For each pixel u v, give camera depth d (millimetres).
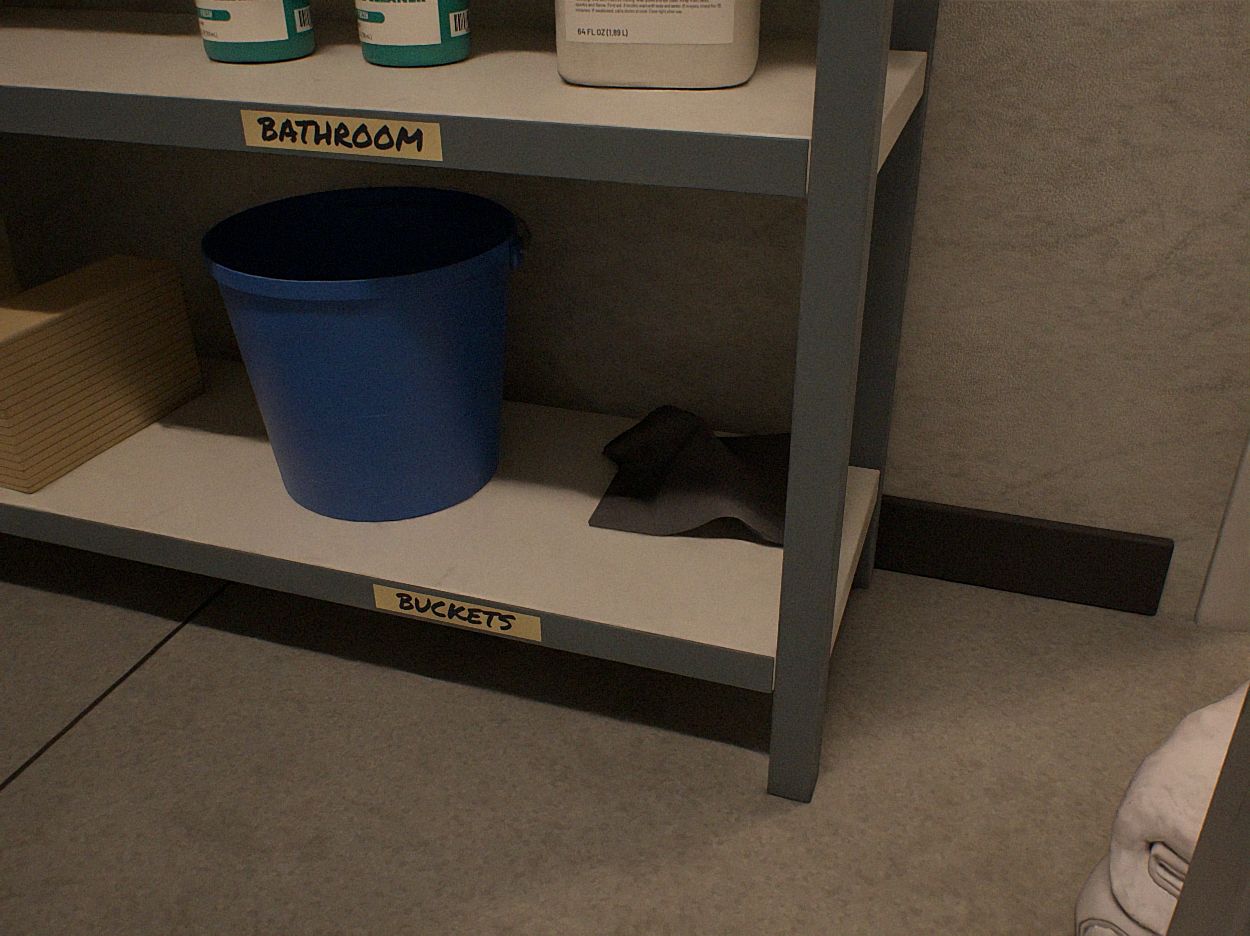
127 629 1113
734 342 1134
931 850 863
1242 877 209
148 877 848
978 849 863
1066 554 1110
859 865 851
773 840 873
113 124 812
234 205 1252
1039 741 964
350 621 1121
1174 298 980
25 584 1182
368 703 1015
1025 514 1120
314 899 829
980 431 1094
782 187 677
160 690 1033
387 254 1122
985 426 1090
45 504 1049
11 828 891
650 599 910
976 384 1073
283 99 766
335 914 817
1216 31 878
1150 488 1066
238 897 831
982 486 1121
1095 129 938
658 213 1096
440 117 728
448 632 1104
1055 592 1134
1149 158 935
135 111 801
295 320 899
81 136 827
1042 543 1113
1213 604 1085
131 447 1145
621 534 994
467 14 874
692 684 1033
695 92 772
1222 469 1036
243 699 1021
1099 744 960
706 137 678
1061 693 1017
